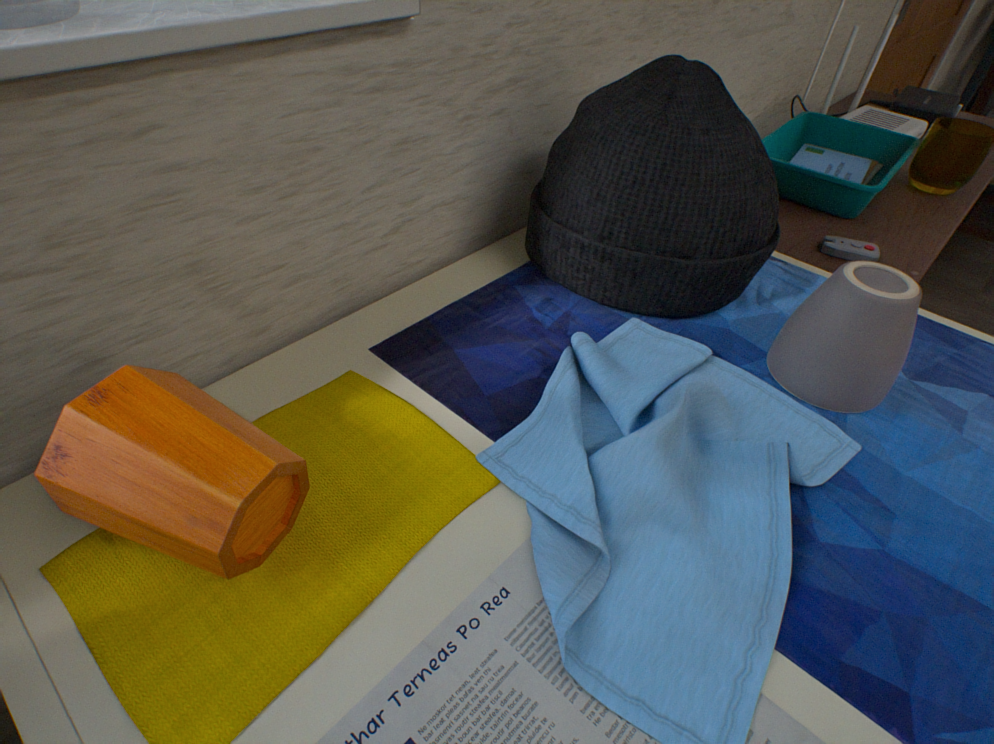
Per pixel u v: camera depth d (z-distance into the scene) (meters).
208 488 0.244
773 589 0.284
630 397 0.355
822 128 0.890
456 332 0.428
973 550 0.309
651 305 0.437
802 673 0.259
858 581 0.292
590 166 0.415
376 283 0.459
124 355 0.335
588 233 0.427
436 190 0.456
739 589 0.284
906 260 0.663
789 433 0.362
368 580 0.280
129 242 0.306
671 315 0.444
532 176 0.540
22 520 0.298
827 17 0.899
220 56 0.294
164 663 0.248
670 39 0.598
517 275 0.489
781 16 0.771
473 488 0.324
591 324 0.443
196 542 0.244
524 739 0.234
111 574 0.277
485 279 0.485
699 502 0.322
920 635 0.273
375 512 0.310
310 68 0.332
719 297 0.439
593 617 0.269
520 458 0.338
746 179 0.397
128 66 0.267
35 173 0.262
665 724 0.239
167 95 0.285
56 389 0.317
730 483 0.328
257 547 0.283
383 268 0.456
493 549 0.298
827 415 0.380
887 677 0.258
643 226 0.404
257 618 0.265
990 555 0.307
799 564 0.298
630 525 0.304
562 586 0.274
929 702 0.251
